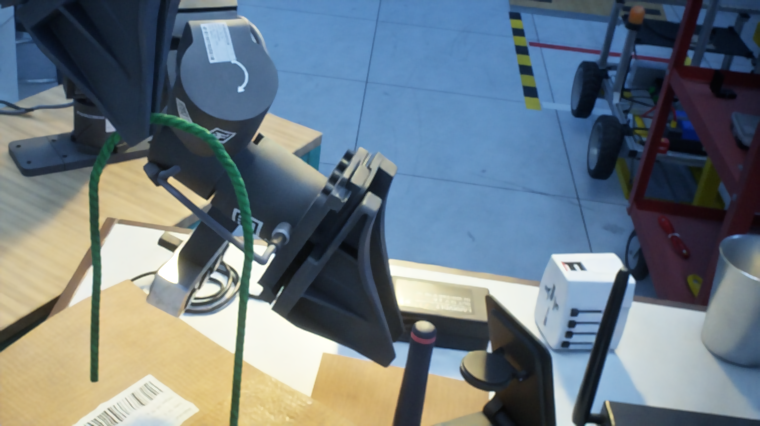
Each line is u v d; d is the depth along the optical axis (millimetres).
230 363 727
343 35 3536
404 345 766
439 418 690
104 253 850
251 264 514
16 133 1135
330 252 589
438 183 2605
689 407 724
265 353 746
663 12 3944
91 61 481
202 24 563
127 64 476
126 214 995
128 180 1056
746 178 1539
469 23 3742
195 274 643
